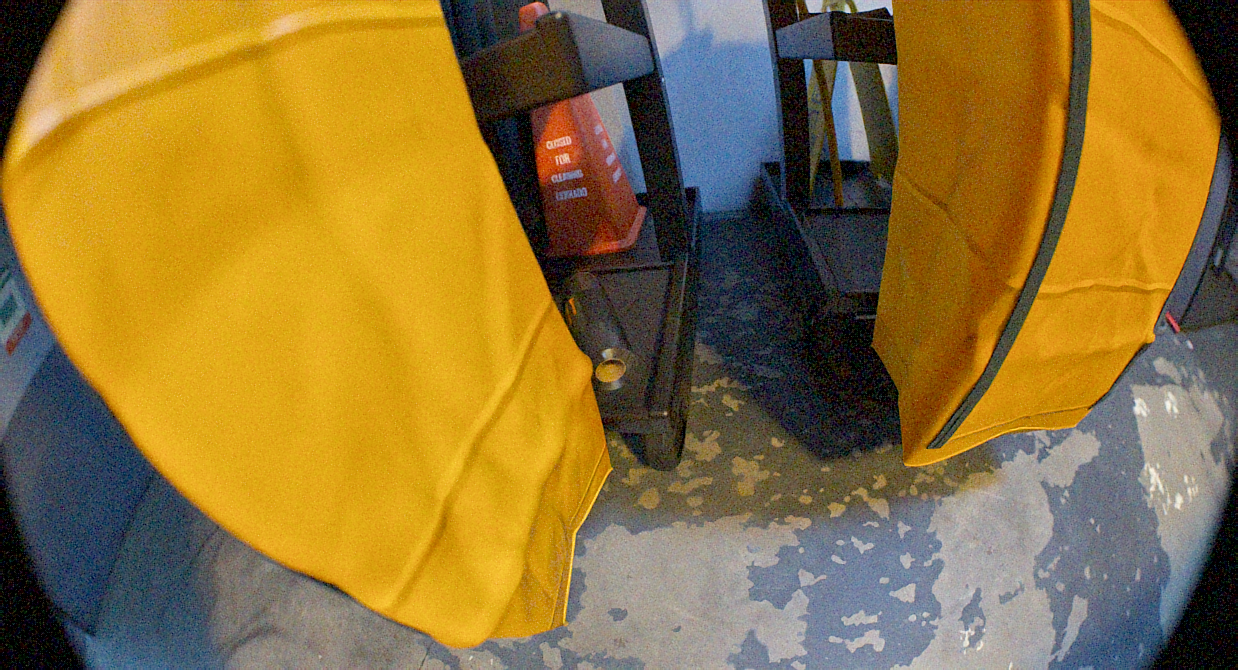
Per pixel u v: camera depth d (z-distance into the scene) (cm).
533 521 20.3
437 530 13.6
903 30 19.8
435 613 12.2
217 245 6.2
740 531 46.7
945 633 22.2
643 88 47.1
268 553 6.7
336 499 9.4
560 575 27.5
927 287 28.6
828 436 54.2
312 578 8.7
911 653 22.7
